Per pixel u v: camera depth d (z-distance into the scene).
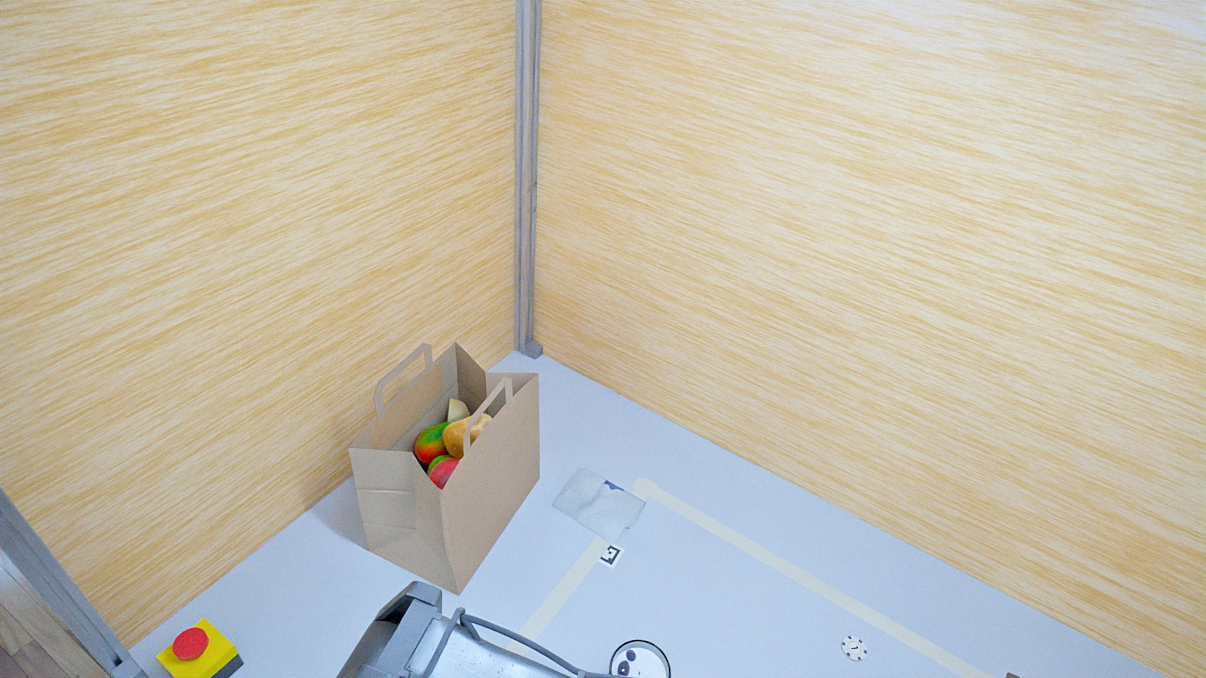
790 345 1.096
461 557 0.980
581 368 1.423
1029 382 0.907
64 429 0.711
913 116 0.824
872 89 0.835
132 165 0.661
